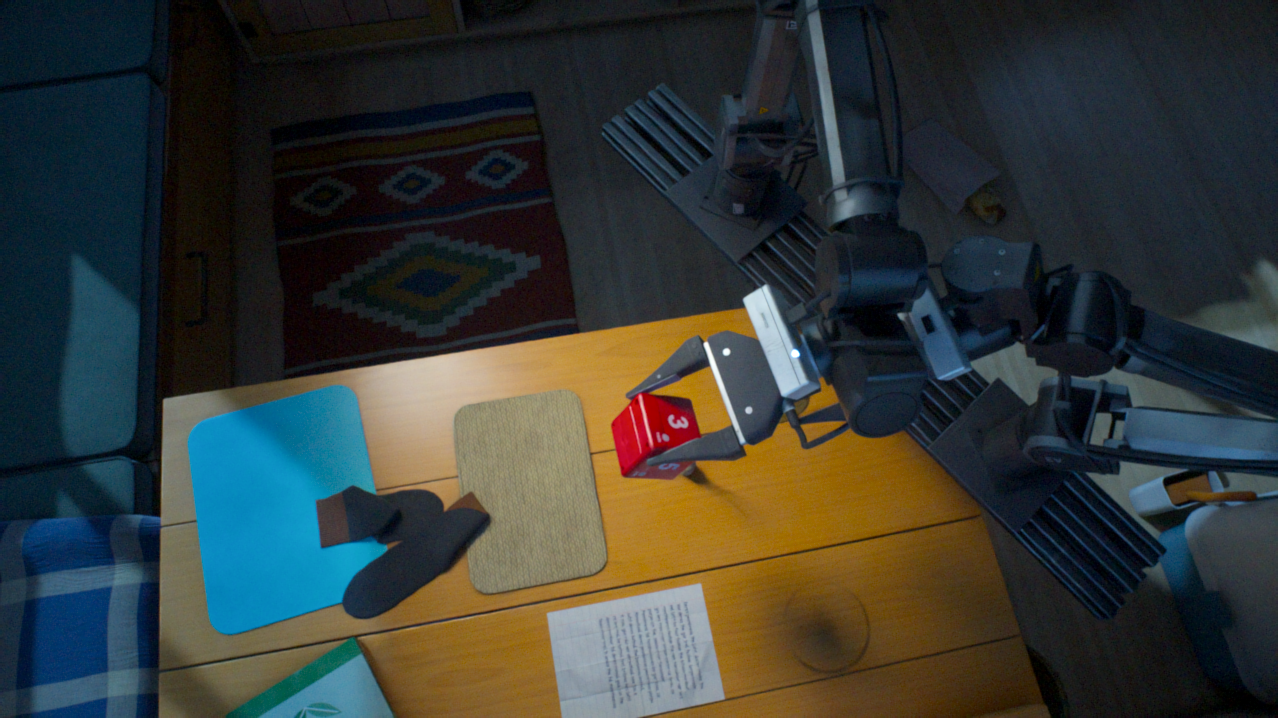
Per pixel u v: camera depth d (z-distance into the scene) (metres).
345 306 1.823
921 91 2.134
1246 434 0.716
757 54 0.806
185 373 1.472
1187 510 1.747
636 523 0.936
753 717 0.865
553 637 0.885
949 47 2.196
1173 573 1.658
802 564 0.928
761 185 0.989
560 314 1.837
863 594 0.919
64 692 1.081
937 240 1.967
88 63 1.483
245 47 1.928
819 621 0.906
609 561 0.919
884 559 0.934
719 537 0.935
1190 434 0.742
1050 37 2.230
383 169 1.960
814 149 1.018
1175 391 1.851
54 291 1.310
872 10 0.631
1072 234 1.994
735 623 0.900
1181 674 1.619
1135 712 1.588
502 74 2.087
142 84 1.474
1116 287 0.646
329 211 1.910
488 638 0.882
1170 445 0.750
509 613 0.893
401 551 0.908
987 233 1.982
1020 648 0.905
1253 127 2.152
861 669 0.889
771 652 0.891
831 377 0.645
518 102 2.048
